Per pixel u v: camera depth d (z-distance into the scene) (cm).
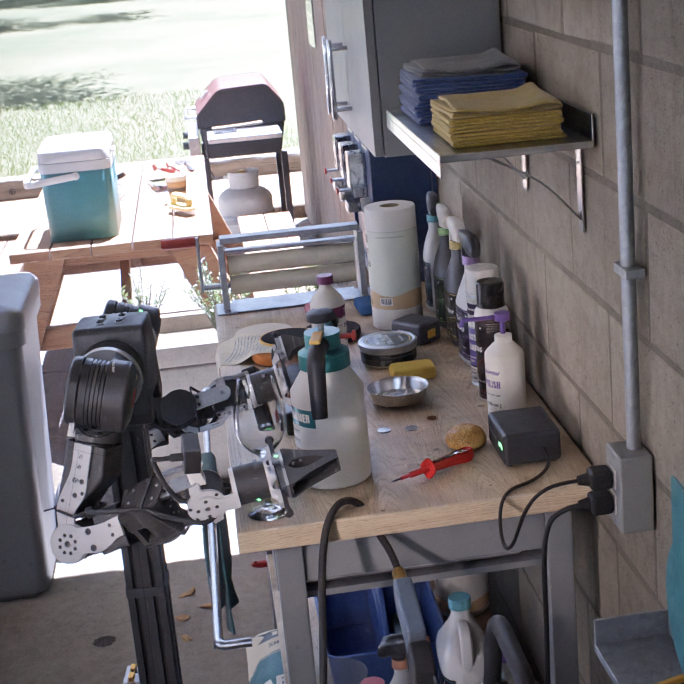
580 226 225.3
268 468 201.3
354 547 230.2
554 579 236.5
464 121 213.8
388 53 265.7
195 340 486.0
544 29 237.4
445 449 247.4
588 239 224.2
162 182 596.7
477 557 239.3
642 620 177.1
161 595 228.2
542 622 296.3
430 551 232.6
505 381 254.4
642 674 169.3
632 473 201.9
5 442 385.0
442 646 271.7
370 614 318.5
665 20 176.2
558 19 226.9
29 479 390.1
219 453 472.6
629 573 223.3
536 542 235.3
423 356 299.6
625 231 194.8
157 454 469.2
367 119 275.8
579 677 267.4
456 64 246.0
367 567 231.6
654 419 200.3
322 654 217.9
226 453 473.0
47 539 403.9
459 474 236.1
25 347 385.1
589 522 245.7
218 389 241.9
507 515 226.7
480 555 234.3
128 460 221.7
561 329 249.3
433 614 307.3
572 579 237.1
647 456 201.7
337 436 231.1
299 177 970.3
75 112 1392.4
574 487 227.5
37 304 408.5
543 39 238.5
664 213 185.8
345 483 233.6
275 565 233.8
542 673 302.6
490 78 238.5
